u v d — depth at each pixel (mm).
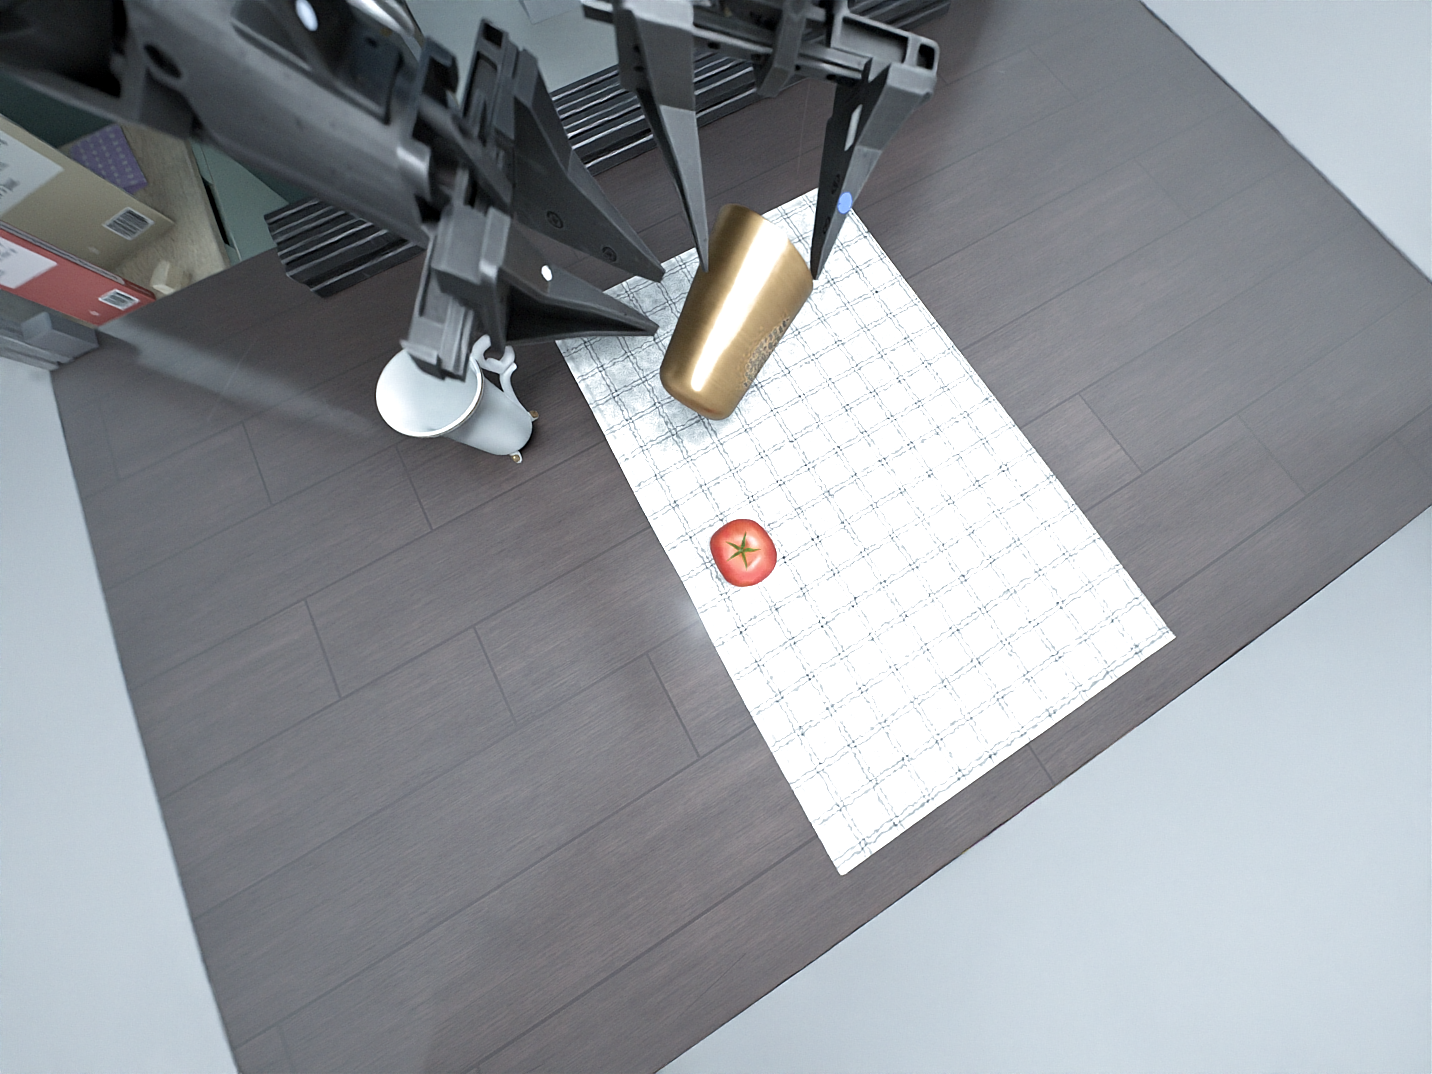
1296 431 330
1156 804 230
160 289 725
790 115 394
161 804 270
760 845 268
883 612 295
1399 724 201
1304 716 230
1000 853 253
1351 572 302
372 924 257
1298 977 147
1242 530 313
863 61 147
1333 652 254
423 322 120
